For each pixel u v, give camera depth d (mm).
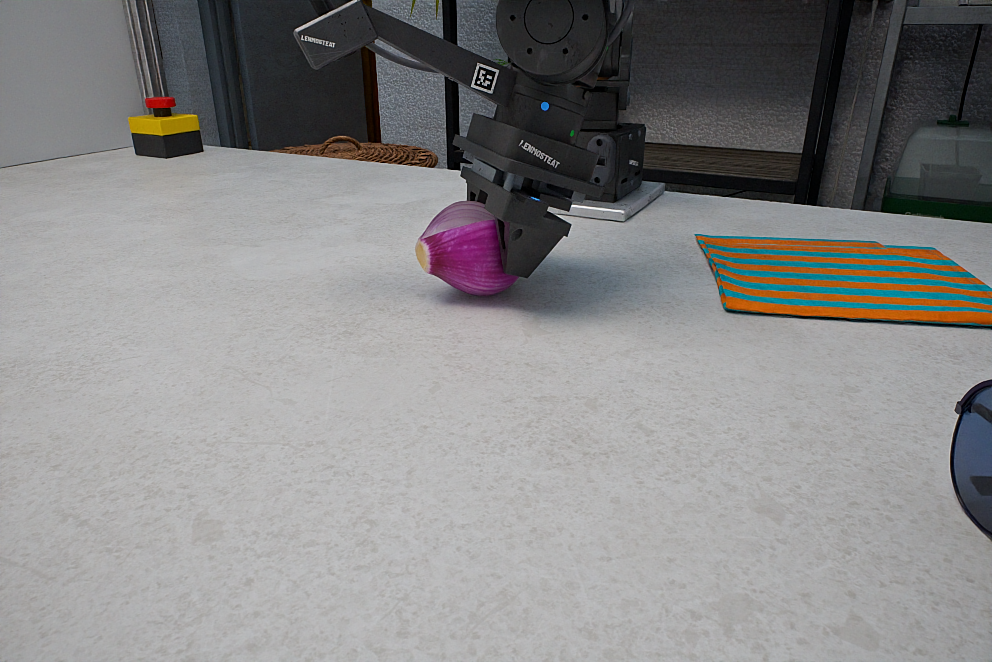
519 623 221
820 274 512
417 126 2107
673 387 364
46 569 244
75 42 995
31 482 290
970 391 265
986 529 257
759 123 1649
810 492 282
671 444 314
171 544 255
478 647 212
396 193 786
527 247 429
